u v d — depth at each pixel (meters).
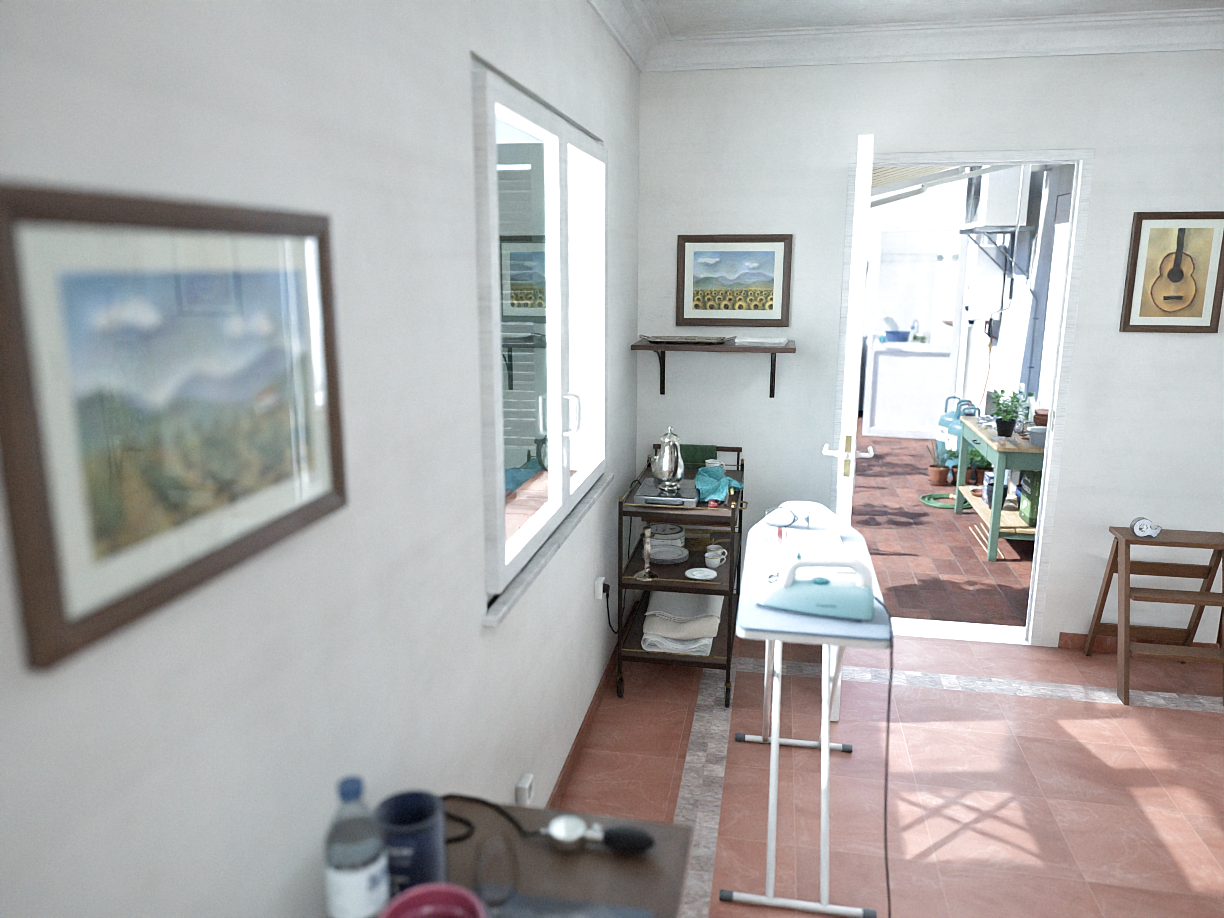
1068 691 3.579
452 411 1.782
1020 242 6.475
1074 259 3.656
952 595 4.614
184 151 0.957
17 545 0.754
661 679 3.677
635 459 4.162
